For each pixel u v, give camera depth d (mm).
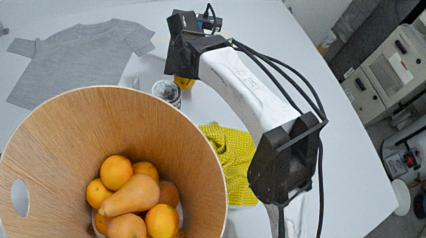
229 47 421
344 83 1752
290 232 373
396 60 1286
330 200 676
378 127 1957
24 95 600
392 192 743
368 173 753
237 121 723
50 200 311
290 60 895
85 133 355
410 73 1214
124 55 735
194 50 414
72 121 312
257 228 597
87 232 441
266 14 996
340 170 731
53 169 319
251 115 347
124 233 364
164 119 362
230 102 390
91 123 346
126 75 708
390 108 1510
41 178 287
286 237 377
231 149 608
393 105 1438
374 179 748
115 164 431
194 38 471
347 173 732
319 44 1822
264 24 959
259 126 328
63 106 278
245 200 620
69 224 362
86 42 700
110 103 329
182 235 448
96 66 696
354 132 816
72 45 685
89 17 780
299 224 376
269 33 939
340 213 664
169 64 616
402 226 1565
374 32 1492
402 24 1302
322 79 894
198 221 413
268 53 883
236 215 601
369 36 1543
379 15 1405
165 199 496
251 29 924
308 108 810
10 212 196
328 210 660
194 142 361
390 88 1441
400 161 1566
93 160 431
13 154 220
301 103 812
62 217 342
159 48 780
